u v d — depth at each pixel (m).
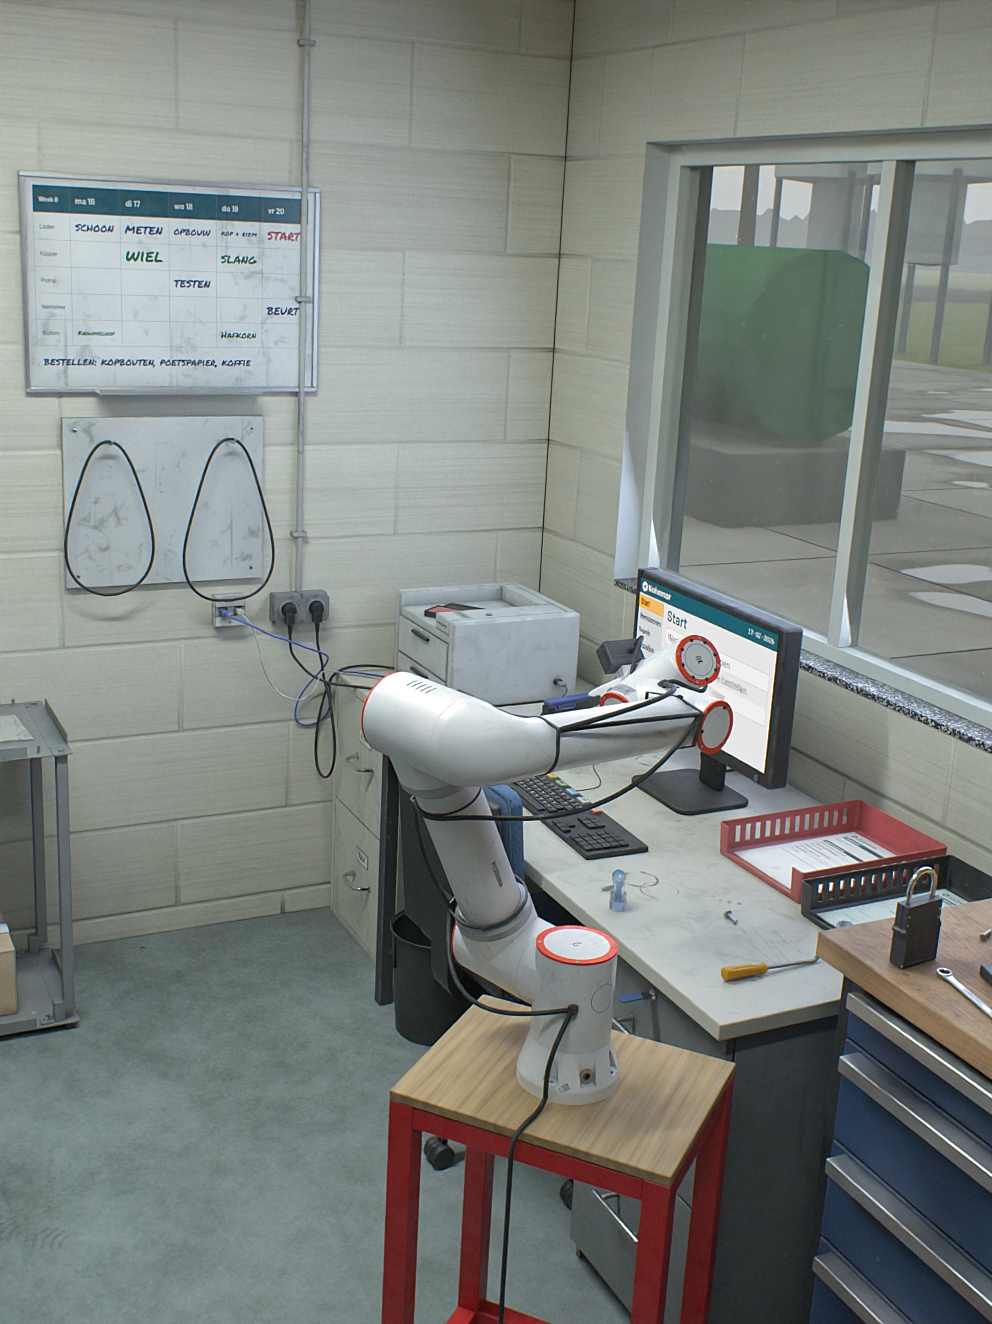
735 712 3.006
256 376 3.743
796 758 3.250
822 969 2.444
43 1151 3.090
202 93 3.519
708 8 3.334
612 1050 2.140
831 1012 2.349
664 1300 2.029
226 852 4.072
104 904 3.960
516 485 4.154
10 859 3.816
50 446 3.586
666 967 2.425
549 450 4.159
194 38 3.479
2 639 3.659
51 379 3.533
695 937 2.534
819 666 3.176
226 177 3.595
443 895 2.171
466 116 3.810
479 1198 2.439
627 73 3.654
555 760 1.929
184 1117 3.229
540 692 3.826
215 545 3.808
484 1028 2.287
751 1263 2.454
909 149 2.896
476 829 2.057
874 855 2.897
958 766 2.803
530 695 3.815
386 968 3.705
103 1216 2.899
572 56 3.889
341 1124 3.232
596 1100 2.106
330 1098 3.325
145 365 3.618
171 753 3.927
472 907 2.128
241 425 3.754
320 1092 3.346
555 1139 2.016
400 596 3.966
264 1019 3.640
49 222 3.438
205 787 3.995
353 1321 2.654
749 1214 2.421
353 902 4.048
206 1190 2.991
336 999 3.749
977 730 2.802
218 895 4.097
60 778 3.382
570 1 3.847
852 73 2.924
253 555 3.859
